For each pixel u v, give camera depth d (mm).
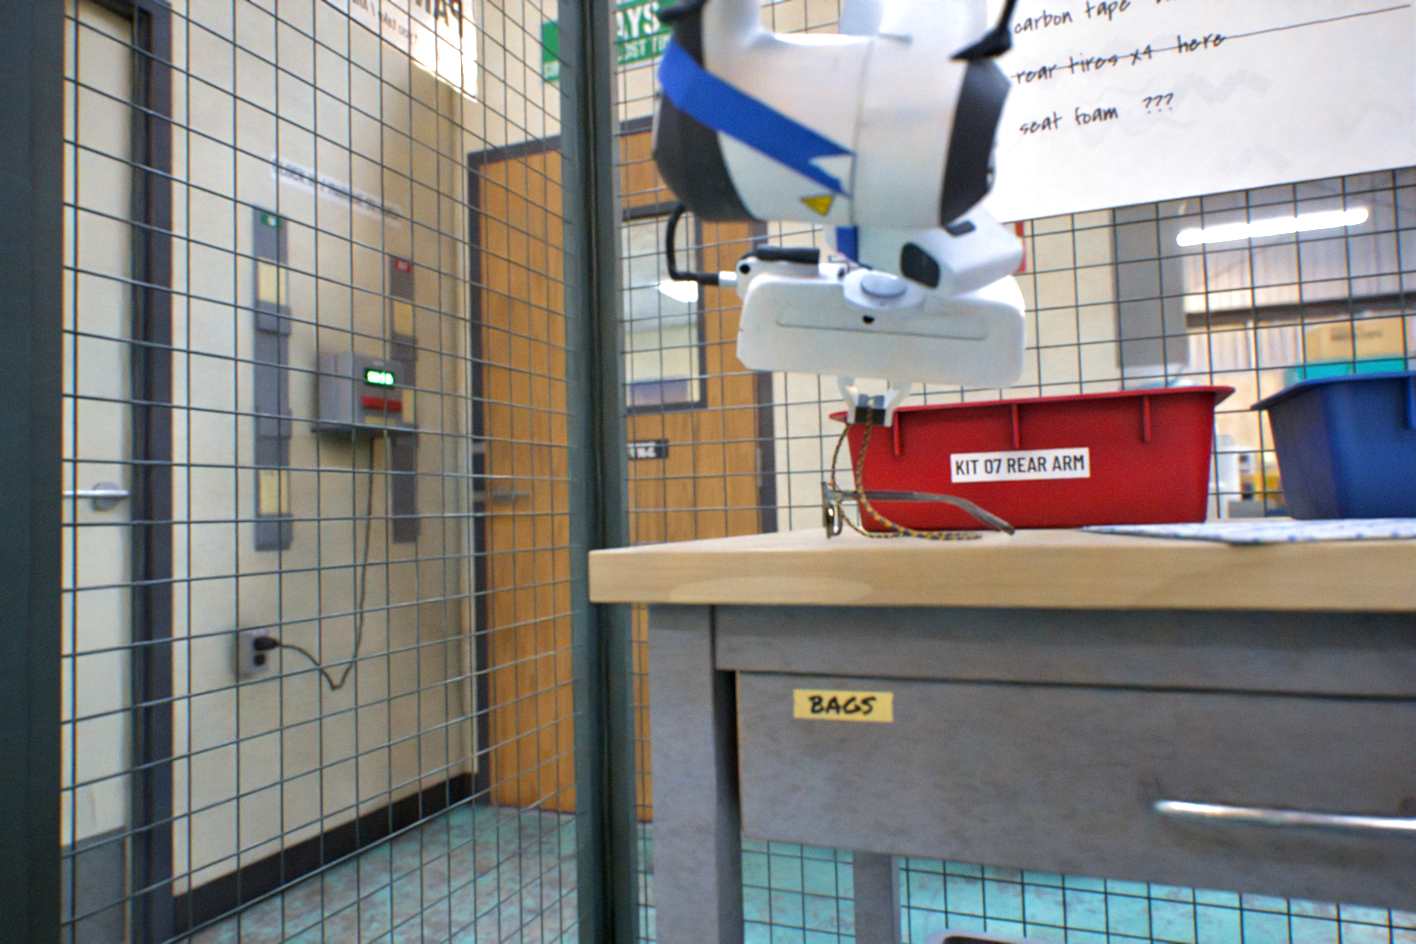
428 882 2407
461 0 1257
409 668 2845
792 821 646
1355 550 490
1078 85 1222
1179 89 1176
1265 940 1960
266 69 2444
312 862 2460
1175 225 4040
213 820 2198
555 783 2933
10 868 654
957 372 660
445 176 3117
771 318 661
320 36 2626
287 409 2436
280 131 2478
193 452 2194
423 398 2962
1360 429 759
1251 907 2120
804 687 646
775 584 611
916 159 460
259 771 2324
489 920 2168
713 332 2780
